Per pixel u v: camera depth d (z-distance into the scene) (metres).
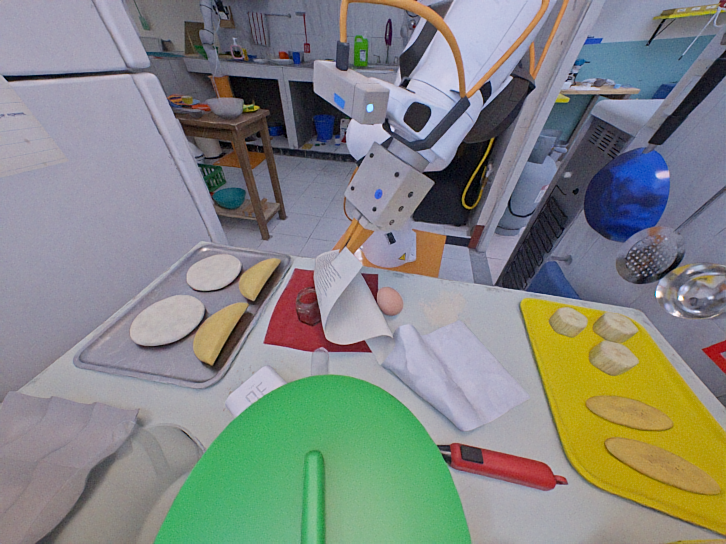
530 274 1.261
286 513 0.112
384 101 0.210
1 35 0.389
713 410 0.363
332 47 3.178
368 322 0.390
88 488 0.290
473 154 1.671
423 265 0.779
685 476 0.300
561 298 0.498
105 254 0.529
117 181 0.530
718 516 0.287
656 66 2.800
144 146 0.570
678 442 0.330
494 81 0.266
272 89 3.609
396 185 0.300
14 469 0.291
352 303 0.435
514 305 0.482
